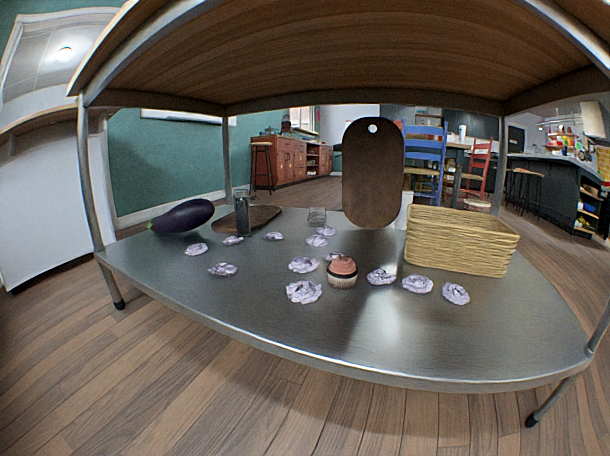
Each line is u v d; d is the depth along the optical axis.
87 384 0.304
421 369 0.229
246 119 3.068
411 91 0.713
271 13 0.302
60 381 0.249
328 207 2.244
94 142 0.829
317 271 0.489
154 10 0.197
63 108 0.457
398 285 0.425
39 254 0.617
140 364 0.439
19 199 0.440
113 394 0.319
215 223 0.798
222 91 0.795
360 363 0.251
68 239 0.801
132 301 0.696
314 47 0.463
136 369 0.419
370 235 0.715
